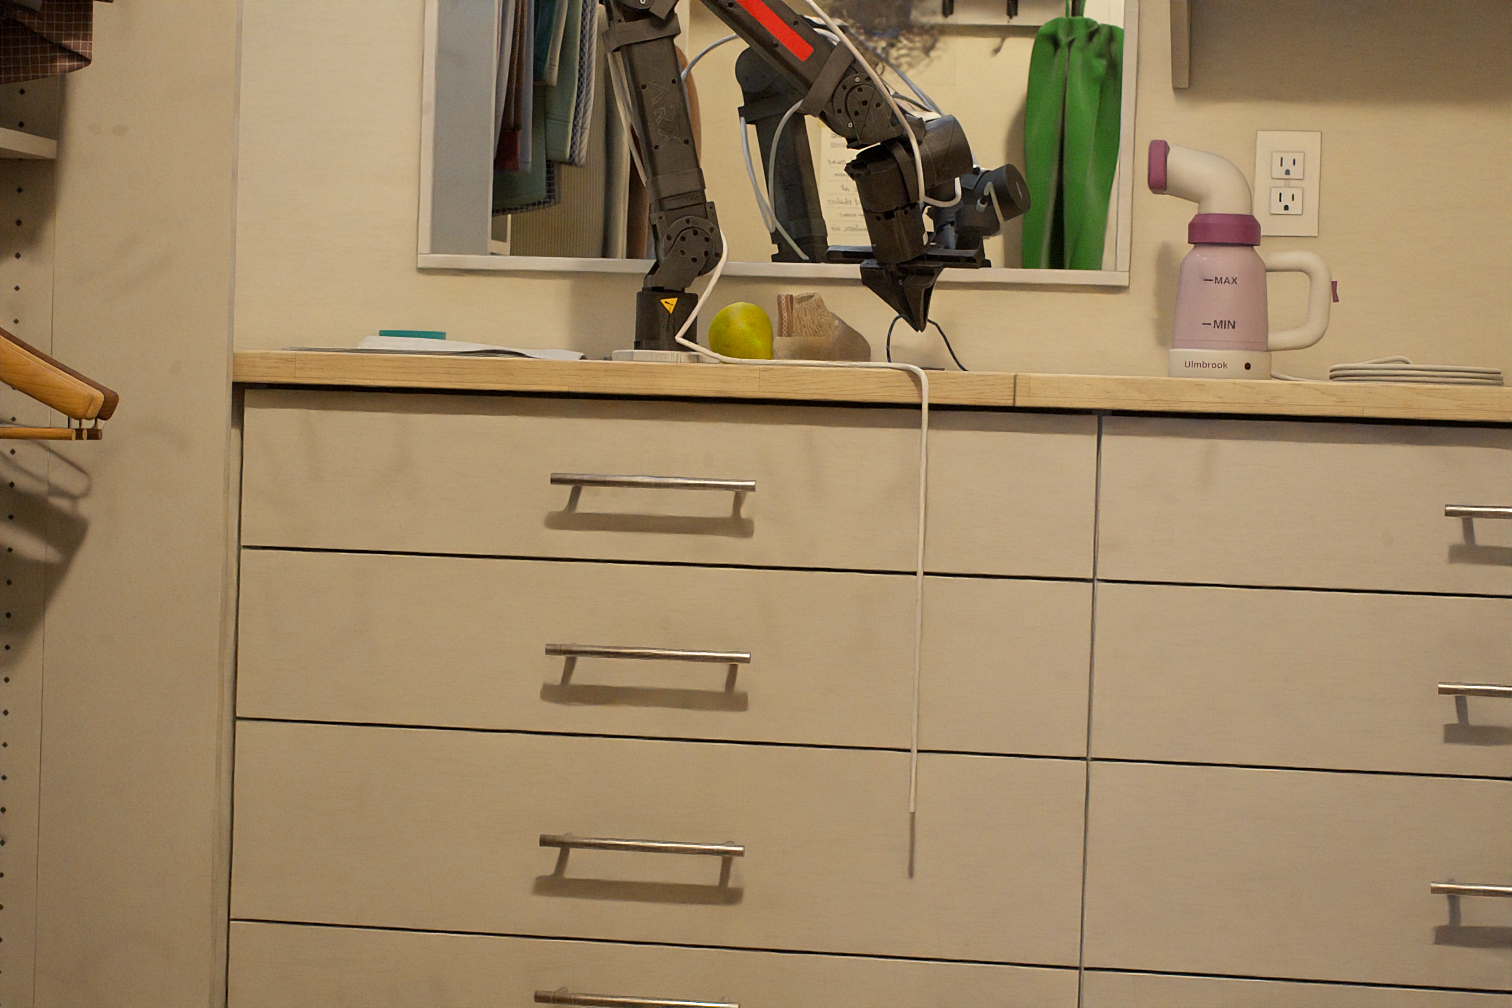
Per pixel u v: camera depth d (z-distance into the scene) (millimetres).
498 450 3429
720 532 3395
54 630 3460
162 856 3447
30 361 3256
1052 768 3348
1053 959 3351
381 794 3456
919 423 3362
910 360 3860
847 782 3380
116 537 3448
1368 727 3298
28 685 3465
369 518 3452
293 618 3467
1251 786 3317
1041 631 3347
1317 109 3783
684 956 3409
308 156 3966
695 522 3399
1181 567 3324
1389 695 3295
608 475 3370
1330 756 3305
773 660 3389
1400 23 3767
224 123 3421
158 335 3436
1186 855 3329
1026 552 3347
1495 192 3754
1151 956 3336
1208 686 3322
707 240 3444
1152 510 3327
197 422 3432
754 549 3390
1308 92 3784
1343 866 3305
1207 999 3328
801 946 3391
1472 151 3757
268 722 3473
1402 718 3293
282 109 3970
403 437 3445
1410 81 3766
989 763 3357
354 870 3462
